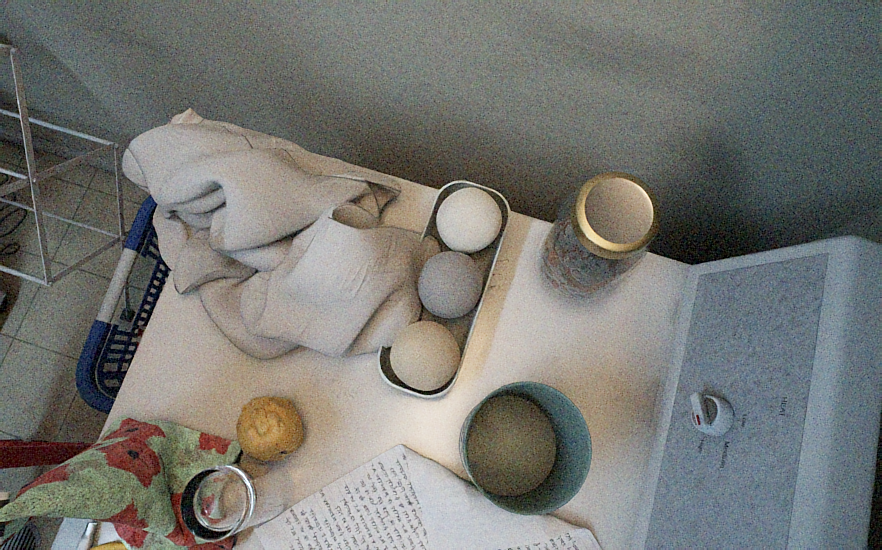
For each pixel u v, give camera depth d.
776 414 0.490
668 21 0.555
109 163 1.602
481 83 0.744
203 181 0.531
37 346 1.543
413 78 0.780
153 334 0.631
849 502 0.437
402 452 0.598
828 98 0.584
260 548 0.577
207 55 0.890
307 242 0.568
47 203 1.646
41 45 1.038
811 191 0.740
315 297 0.544
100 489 0.448
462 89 0.770
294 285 0.541
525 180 0.960
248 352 0.600
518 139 0.845
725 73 0.595
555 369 0.624
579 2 0.567
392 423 0.609
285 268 0.558
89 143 1.515
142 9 0.822
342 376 0.621
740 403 0.526
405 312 0.584
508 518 0.562
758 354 0.528
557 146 0.830
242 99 0.997
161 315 0.636
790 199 0.772
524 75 0.702
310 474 0.596
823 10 0.493
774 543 0.451
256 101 0.988
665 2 0.535
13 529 0.454
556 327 0.635
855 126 0.609
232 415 0.610
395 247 0.565
